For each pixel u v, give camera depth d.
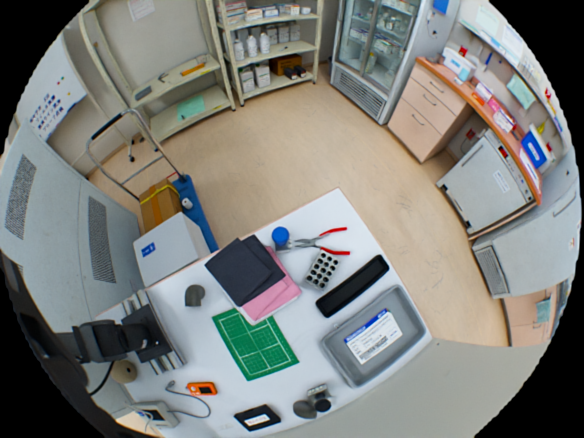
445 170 1.503
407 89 1.138
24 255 0.165
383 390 0.278
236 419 0.268
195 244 0.883
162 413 0.228
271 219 1.331
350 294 0.407
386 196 1.391
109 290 0.636
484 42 0.470
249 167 1.490
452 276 1.132
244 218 1.335
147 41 0.914
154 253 0.831
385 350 0.348
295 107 1.762
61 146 0.977
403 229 1.291
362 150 1.554
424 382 0.219
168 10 0.753
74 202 0.585
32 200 0.264
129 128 1.552
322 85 1.934
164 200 1.031
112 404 0.201
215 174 1.473
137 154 1.611
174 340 0.360
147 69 1.164
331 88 1.912
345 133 1.627
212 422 0.265
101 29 0.439
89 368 0.242
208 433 0.242
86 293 0.469
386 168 1.488
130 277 0.868
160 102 1.570
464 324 0.963
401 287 0.382
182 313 0.389
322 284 0.415
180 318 0.384
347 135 1.618
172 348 0.330
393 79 1.278
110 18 0.418
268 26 1.310
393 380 0.294
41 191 0.333
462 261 1.170
